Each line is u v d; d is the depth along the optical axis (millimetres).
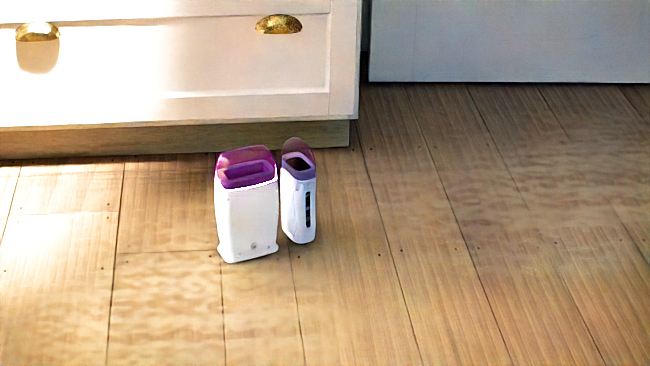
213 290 1936
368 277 2000
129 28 2138
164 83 2208
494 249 2104
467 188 2303
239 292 1935
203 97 2229
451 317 1906
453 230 2156
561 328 1892
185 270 1984
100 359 1745
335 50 2231
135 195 2204
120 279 1946
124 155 2347
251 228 1994
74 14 2094
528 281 2014
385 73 2714
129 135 2327
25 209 2131
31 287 1904
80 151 2324
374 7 2627
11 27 2091
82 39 2130
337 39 2221
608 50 2749
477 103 2666
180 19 2149
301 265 2022
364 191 2270
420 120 2570
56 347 1763
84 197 2185
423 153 2428
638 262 2086
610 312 1939
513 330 1881
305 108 2282
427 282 1996
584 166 2414
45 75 2152
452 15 2659
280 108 2272
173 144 2356
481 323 1895
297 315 1887
